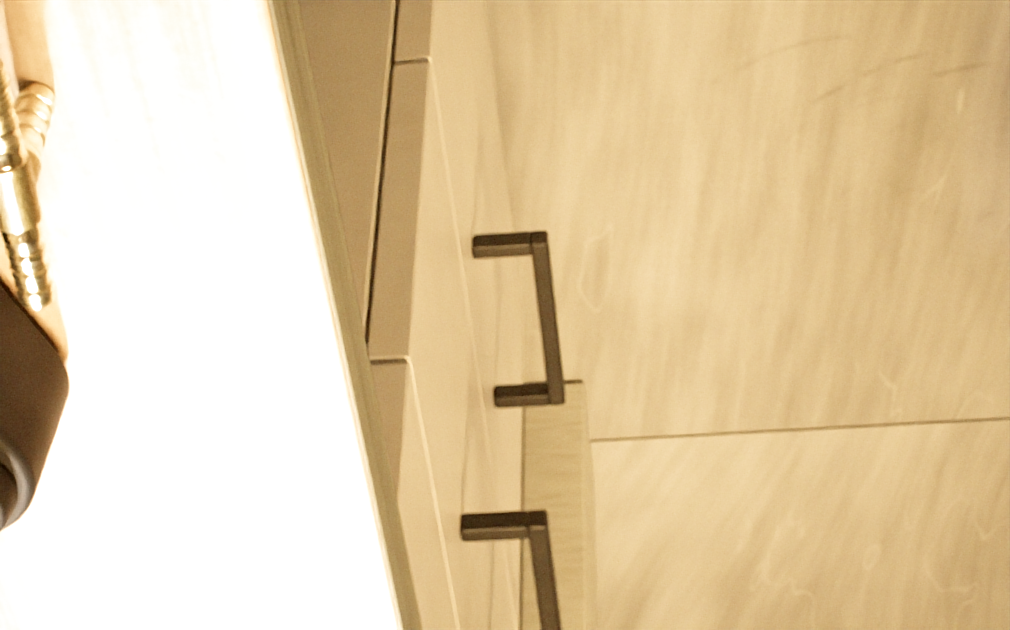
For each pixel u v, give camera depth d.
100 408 0.431
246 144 0.382
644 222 1.574
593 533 1.686
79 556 0.464
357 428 0.436
